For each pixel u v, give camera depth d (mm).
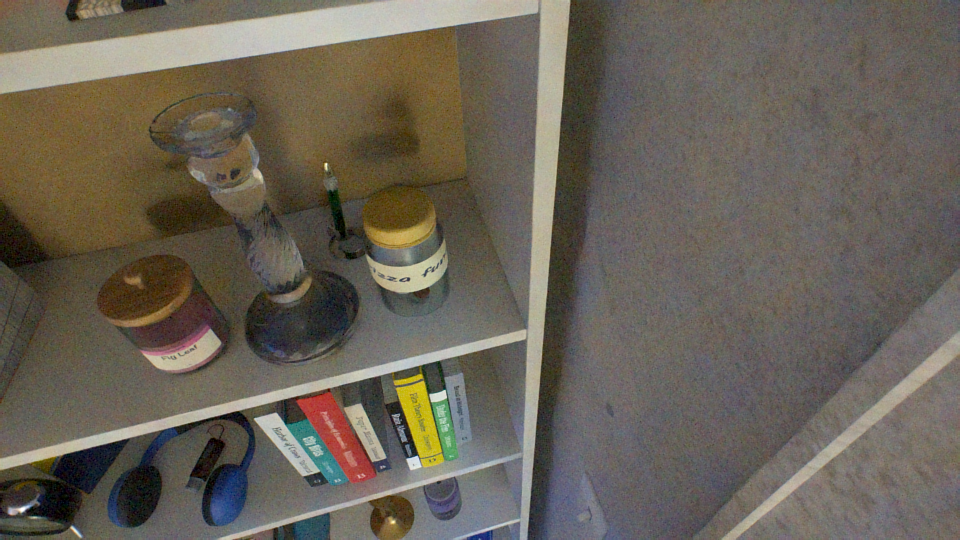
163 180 588
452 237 629
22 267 616
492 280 583
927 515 170
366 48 541
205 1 278
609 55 339
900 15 155
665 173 305
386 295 574
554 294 605
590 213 436
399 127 618
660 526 441
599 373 508
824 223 200
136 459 796
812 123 194
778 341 241
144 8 273
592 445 592
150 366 523
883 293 181
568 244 512
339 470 731
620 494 530
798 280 220
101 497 760
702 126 260
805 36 189
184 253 624
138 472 714
